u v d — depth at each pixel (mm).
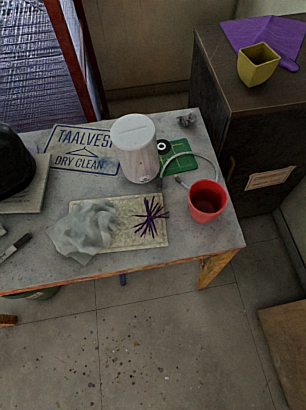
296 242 1405
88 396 1180
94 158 847
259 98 747
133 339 1289
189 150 857
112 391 1188
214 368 1226
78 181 807
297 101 740
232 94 756
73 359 1250
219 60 833
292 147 953
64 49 839
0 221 745
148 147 653
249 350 1260
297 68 808
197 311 1348
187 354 1255
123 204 762
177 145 867
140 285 1414
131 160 676
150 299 1380
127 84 2006
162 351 1262
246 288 1399
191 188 684
